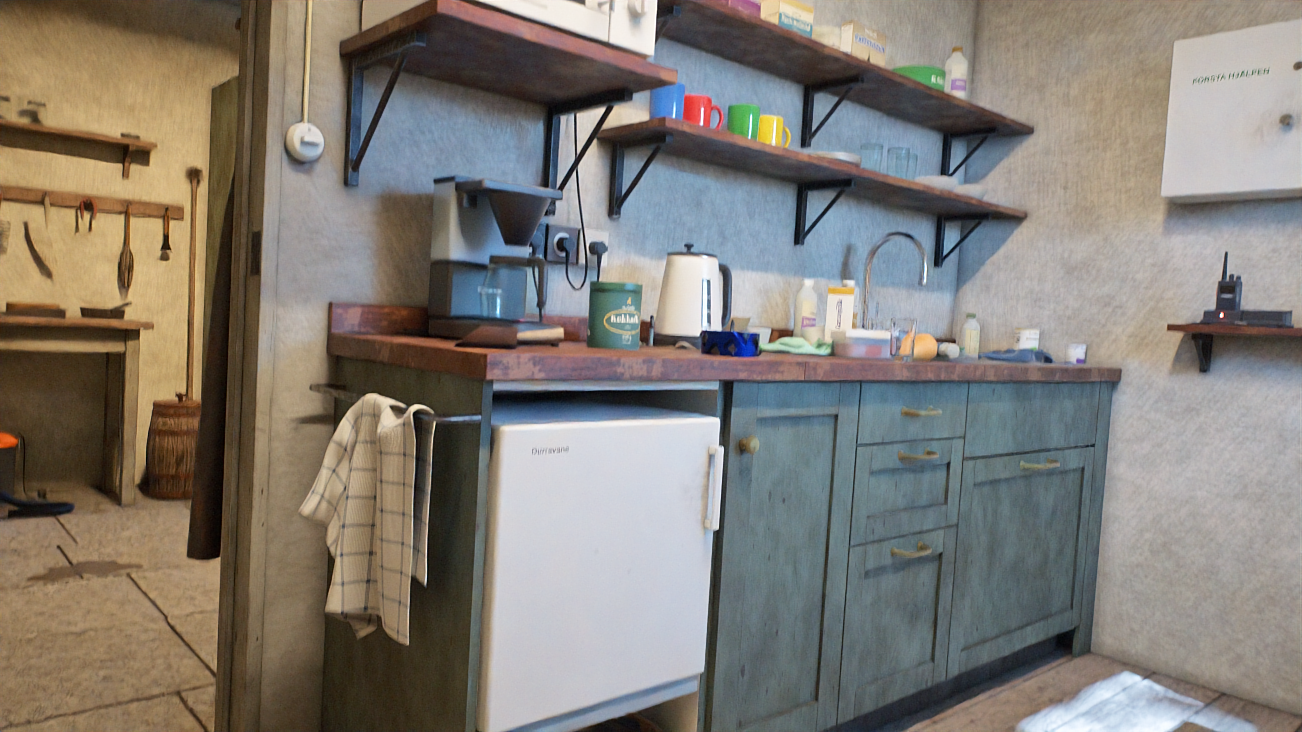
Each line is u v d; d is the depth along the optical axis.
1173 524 2.673
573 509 1.437
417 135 1.815
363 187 1.749
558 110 1.982
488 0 1.480
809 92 2.568
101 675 2.239
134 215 4.360
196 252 4.554
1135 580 2.750
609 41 1.651
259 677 1.677
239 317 1.679
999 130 2.985
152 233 4.417
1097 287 2.845
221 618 1.725
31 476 4.165
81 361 4.261
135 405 3.996
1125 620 2.770
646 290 2.249
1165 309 2.697
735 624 1.718
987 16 3.133
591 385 1.467
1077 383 2.632
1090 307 2.860
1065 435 2.605
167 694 2.166
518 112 1.966
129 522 3.733
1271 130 2.371
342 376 1.714
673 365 1.530
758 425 1.730
